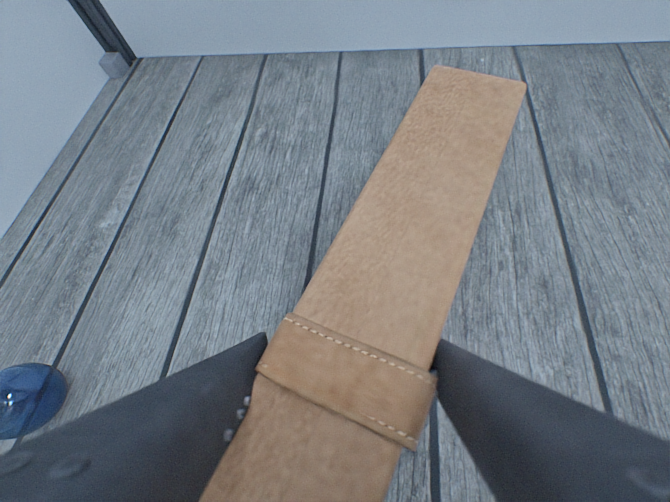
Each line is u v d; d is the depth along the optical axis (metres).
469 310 0.281
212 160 0.398
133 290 0.323
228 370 0.085
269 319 0.295
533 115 0.381
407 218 0.128
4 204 0.372
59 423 0.270
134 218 0.367
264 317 0.296
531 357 0.258
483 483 0.224
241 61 0.492
